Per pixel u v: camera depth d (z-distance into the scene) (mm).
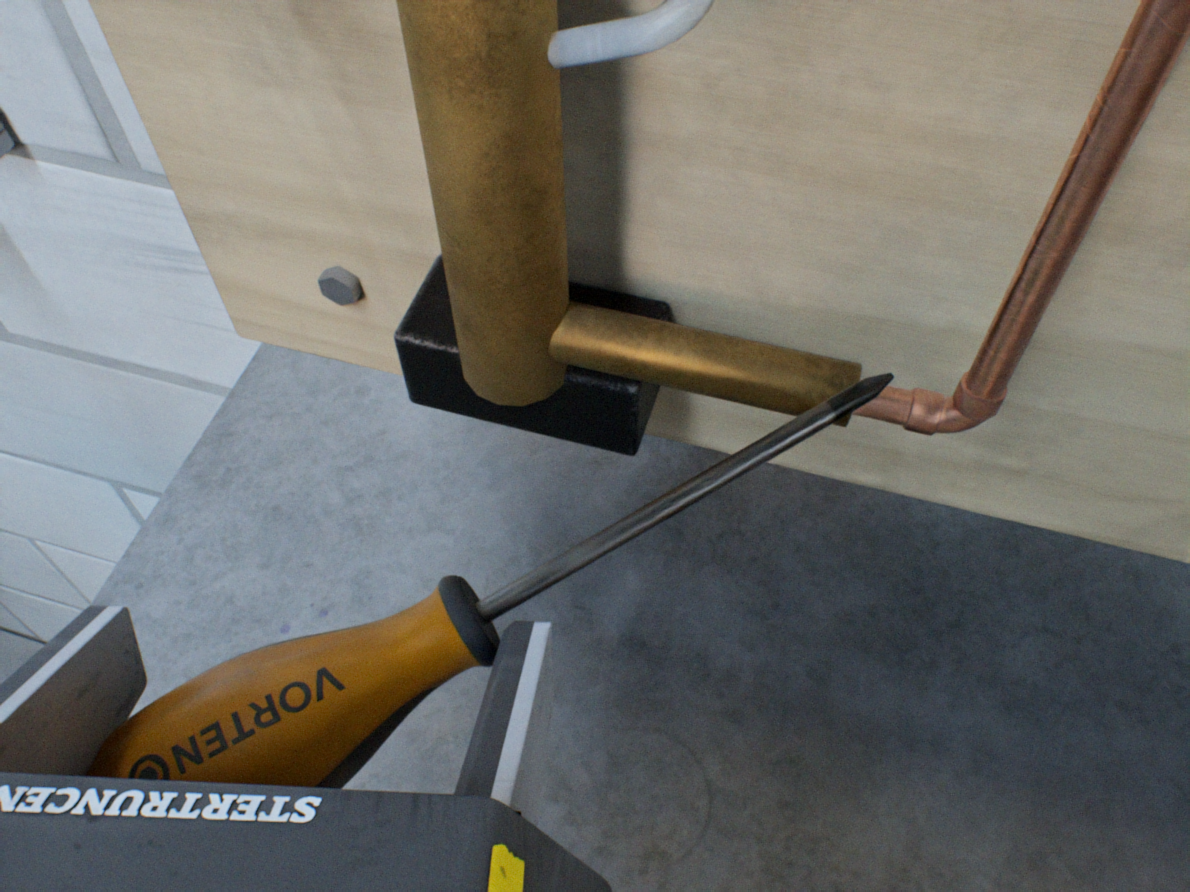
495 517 546
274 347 619
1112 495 327
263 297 381
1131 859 440
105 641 188
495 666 177
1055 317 276
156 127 323
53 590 1260
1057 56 219
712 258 296
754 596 516
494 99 212
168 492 557
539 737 175
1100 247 254
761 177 268
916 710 480
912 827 449
